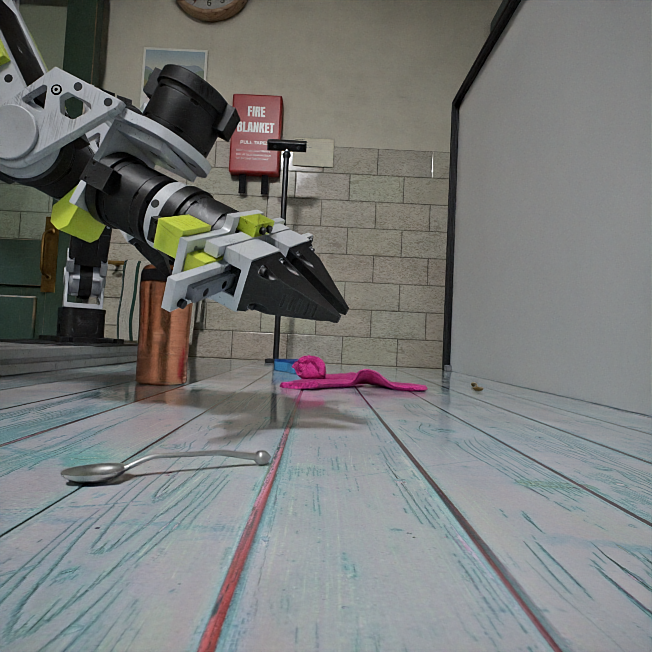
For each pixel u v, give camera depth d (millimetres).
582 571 140
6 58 315
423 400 563
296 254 320
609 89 625
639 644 106
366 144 1535
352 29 1553
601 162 635
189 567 131
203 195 321
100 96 308
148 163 368
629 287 565
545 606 120
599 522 182
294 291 283
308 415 408
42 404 397
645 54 556
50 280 1413
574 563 145
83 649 95
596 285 633
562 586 131
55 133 308
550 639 106
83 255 891
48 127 308
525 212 870
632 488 231
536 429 393
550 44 803
